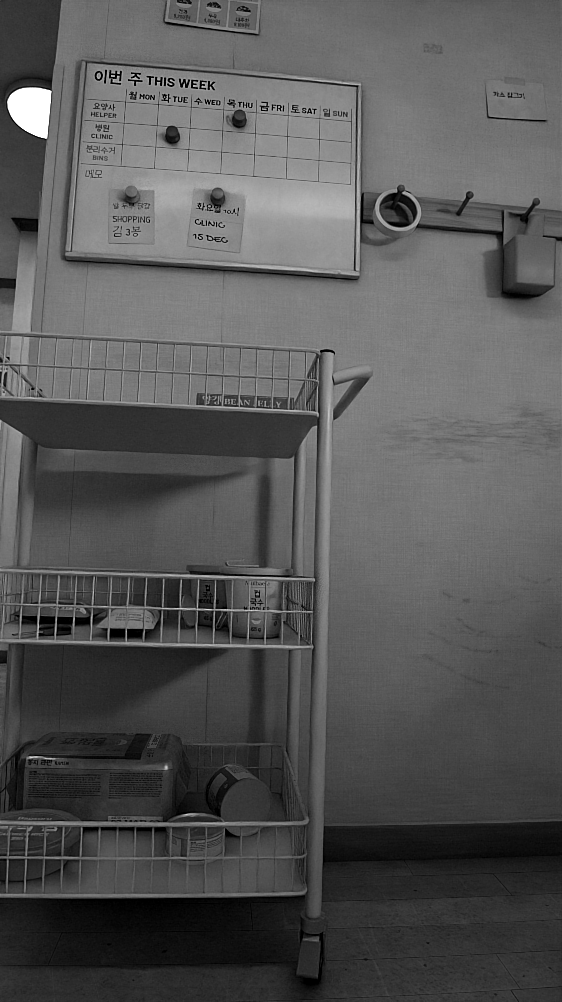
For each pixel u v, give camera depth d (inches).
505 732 45.56
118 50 47.77
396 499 46.44
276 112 47.92
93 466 44.62
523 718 45.78
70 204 45.57
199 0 48.68
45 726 42.67
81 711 42.98
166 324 46.07
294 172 47.58
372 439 46.69
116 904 36.87
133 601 44.01
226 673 44.13
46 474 44.27
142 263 46.06
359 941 33.90
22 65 86.19
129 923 34.93
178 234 46.27
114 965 31.10
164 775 35.36
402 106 49.53
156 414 32.00
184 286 46.47
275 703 44.25
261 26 49.08
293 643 31.38
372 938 34.21
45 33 80.62
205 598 38.31
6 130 100.00
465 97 50.14
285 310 47.01
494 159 49.84
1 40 81.77
